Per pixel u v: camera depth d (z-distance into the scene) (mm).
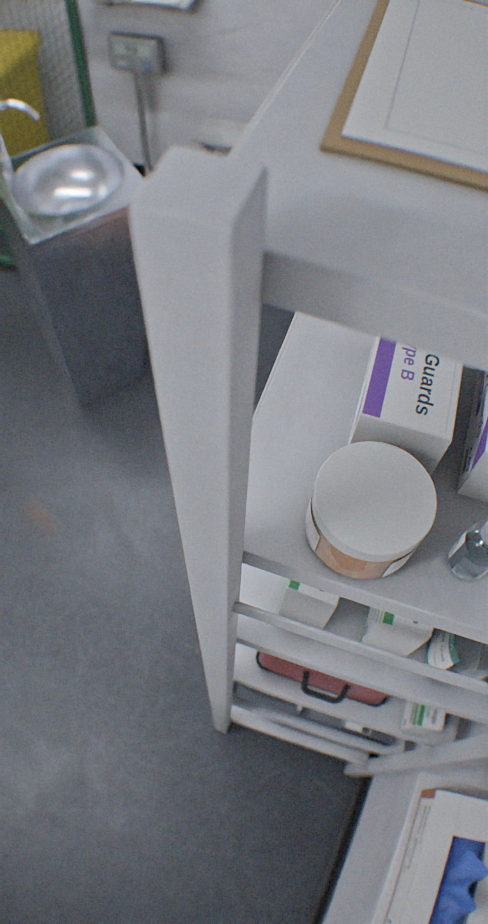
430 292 223
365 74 289
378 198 247
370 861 1356
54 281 1808
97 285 1918
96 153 1875
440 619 492
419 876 681
